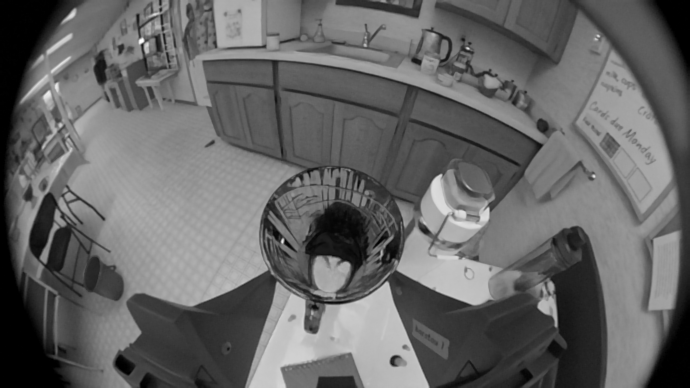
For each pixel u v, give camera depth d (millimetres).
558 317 343
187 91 2006
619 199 264
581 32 348
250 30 858
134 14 956
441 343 59
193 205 1181
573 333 248
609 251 266
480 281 388
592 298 244
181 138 1655
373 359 269
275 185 1429
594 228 364
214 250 1013
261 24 826
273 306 887
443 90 769
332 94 977
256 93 1092
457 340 52
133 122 1809
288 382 215
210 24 1189
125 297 577
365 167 1285
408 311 88
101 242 693
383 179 1328
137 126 1744
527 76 946
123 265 701
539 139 717
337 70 873
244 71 989
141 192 1122
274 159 1610
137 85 1767
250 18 798
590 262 308
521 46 824
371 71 812
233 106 1219
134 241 848
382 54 1096
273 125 1248
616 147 280
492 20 633
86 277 345
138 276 715
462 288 375
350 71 861
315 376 231
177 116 1950
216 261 972
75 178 859
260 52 864
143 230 930
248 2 718
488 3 578
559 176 561
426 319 72
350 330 303
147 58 1620
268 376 219
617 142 274
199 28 1187
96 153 1245
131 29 1171
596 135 388
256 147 1462
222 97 1193
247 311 70
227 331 53
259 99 1131
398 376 248
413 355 277
